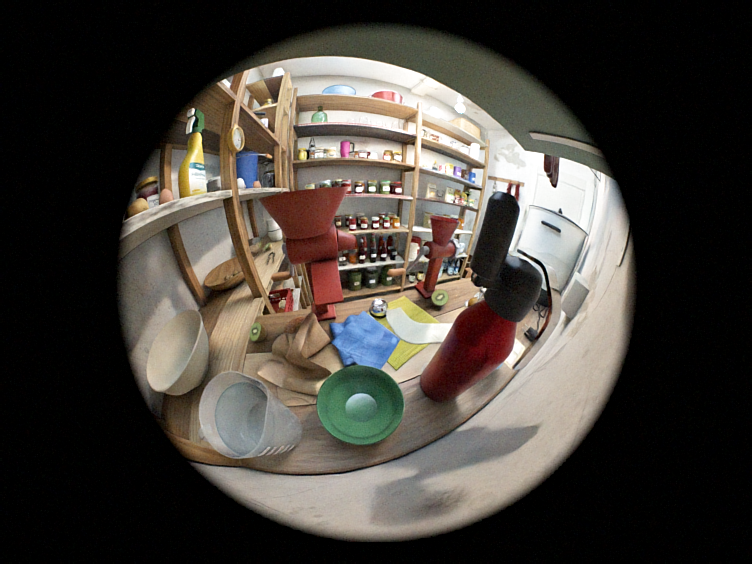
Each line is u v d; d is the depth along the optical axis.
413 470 0.078
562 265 0.329
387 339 0.343
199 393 0.130
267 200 0.178
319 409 0.171
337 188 0.212
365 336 0.342
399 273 0.499
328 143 1.002
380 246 1.704
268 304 0.502
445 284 0.576
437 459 0.085
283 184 0.851
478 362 0.131
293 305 0.981
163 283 0.162
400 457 0.146
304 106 0.623
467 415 0.191
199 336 0.166
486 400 0.208
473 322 0.146
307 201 0.196
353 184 1.322
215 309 0.368
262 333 0.299
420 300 0.491
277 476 0.068
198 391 0.132
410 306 0.462
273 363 0.259
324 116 0.811
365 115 0.906
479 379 0.148
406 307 0.458
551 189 0.730
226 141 0.154
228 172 0.213
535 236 0.430
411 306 0.462
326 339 0.328
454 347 0.162
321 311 0.402
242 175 0.456
